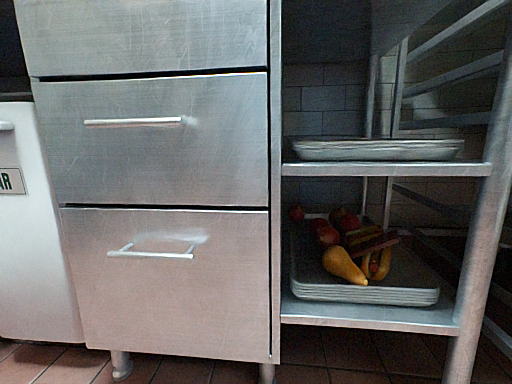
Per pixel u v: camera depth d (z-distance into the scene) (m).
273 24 0.339
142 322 0.457
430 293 0.456
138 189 0.397
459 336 0.433
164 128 0.370
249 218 0.386
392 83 0.954
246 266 0.406
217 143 0.366
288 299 0.510
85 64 0.361
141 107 0.366
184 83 0.351
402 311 0.469
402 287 0.496
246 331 0.435
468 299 0.413
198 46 0.338
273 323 0.447
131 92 0.363
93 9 0.343
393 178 1.031
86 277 0.448
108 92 0.367
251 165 0.367
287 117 1.025
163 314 0.448
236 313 0.429
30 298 0.543
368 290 0.468
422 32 0.905
